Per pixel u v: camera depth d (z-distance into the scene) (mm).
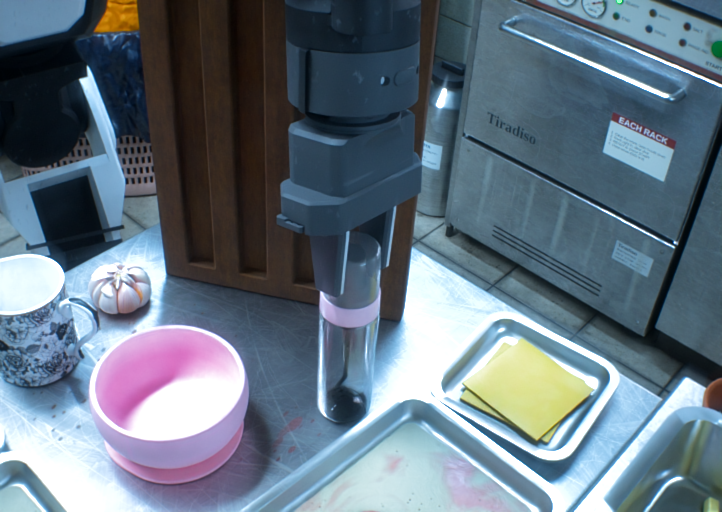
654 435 583
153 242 882
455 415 696
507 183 2045
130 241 881
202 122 731
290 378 747
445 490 659
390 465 675
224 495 649
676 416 598
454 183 2186
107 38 2006
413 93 551
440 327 808
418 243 2278
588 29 1701
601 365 755
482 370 755
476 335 776
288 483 636
